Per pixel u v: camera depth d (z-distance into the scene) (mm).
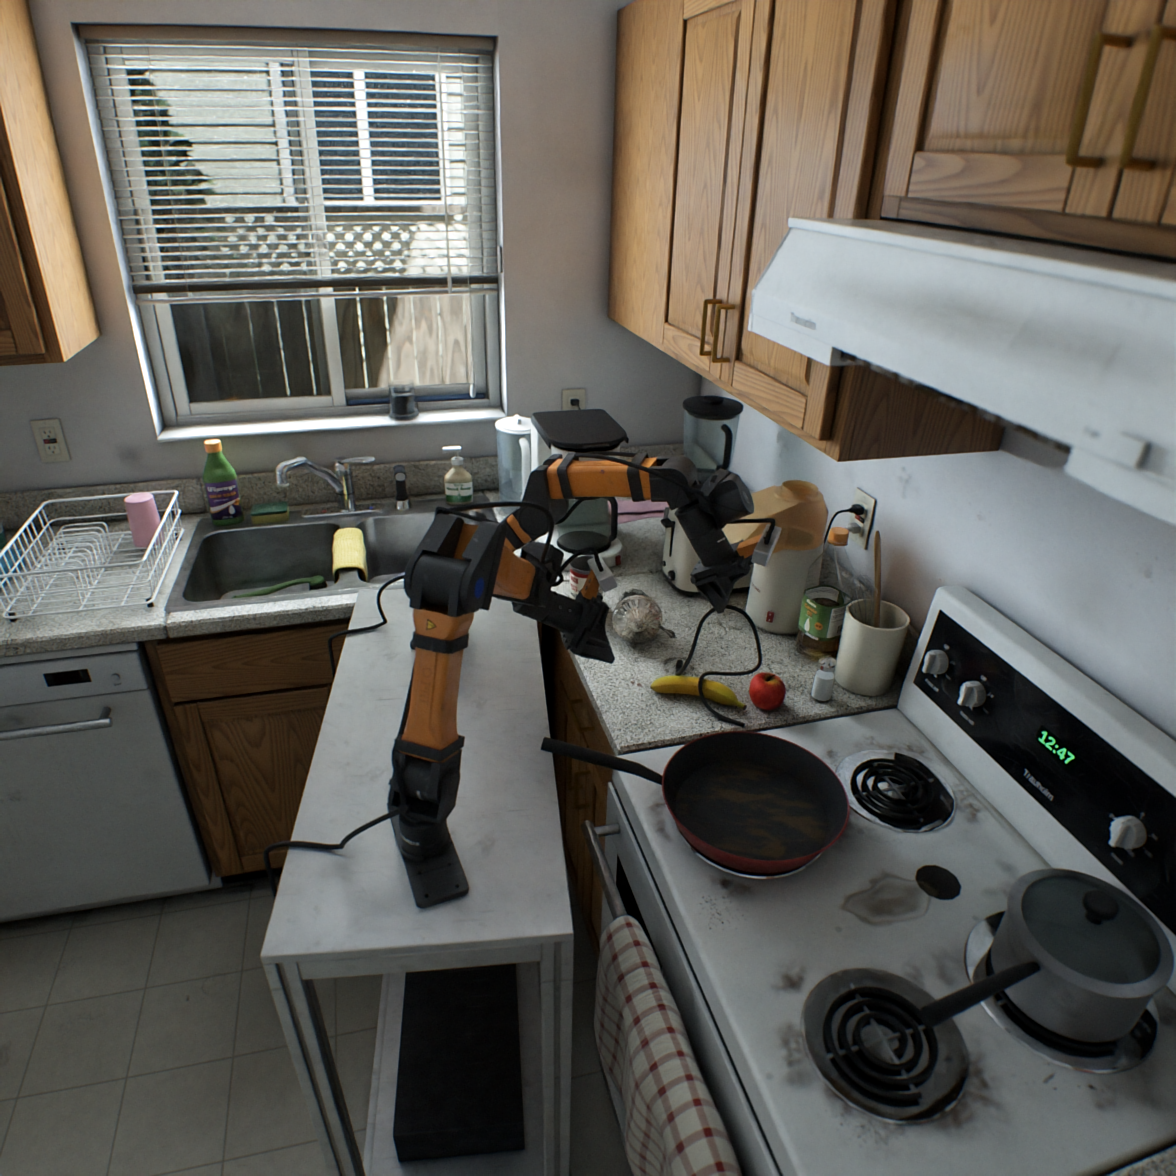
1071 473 570
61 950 1946
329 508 2172
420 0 1758
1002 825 1204
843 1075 859
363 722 1315
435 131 1923
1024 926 909
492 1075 1479
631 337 2273
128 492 2076
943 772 1310
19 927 1998
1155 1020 913
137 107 1738
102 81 1734
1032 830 1163
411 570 981
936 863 1135
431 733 1002
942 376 692
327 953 932
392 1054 1607
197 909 2080
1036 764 1151
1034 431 618
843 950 1004
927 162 891
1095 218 712
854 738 1385
